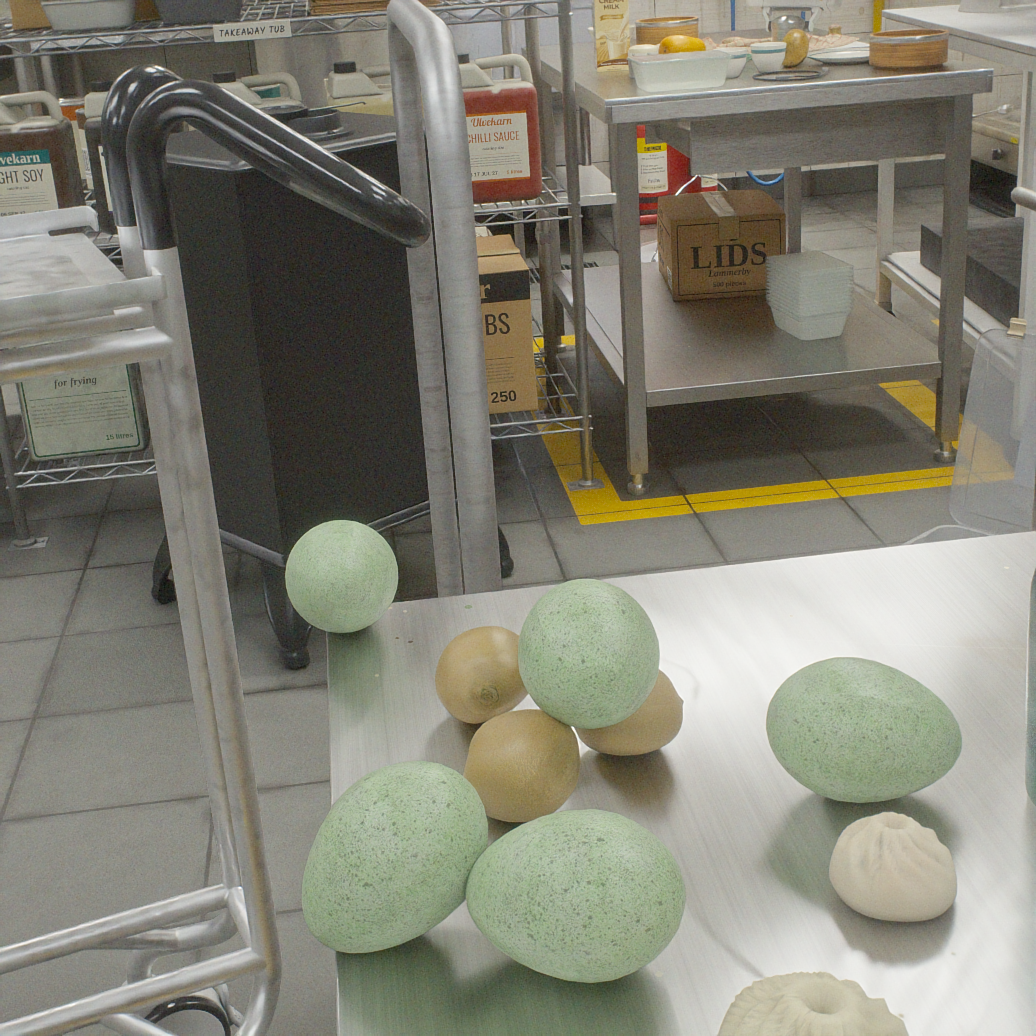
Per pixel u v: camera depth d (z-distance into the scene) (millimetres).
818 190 6030
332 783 678
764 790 651
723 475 3246
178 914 1491
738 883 592
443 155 893
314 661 2562
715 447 3411
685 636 790
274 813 2137
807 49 3135
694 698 729
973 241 3706
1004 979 531
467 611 834
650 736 665
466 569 994
